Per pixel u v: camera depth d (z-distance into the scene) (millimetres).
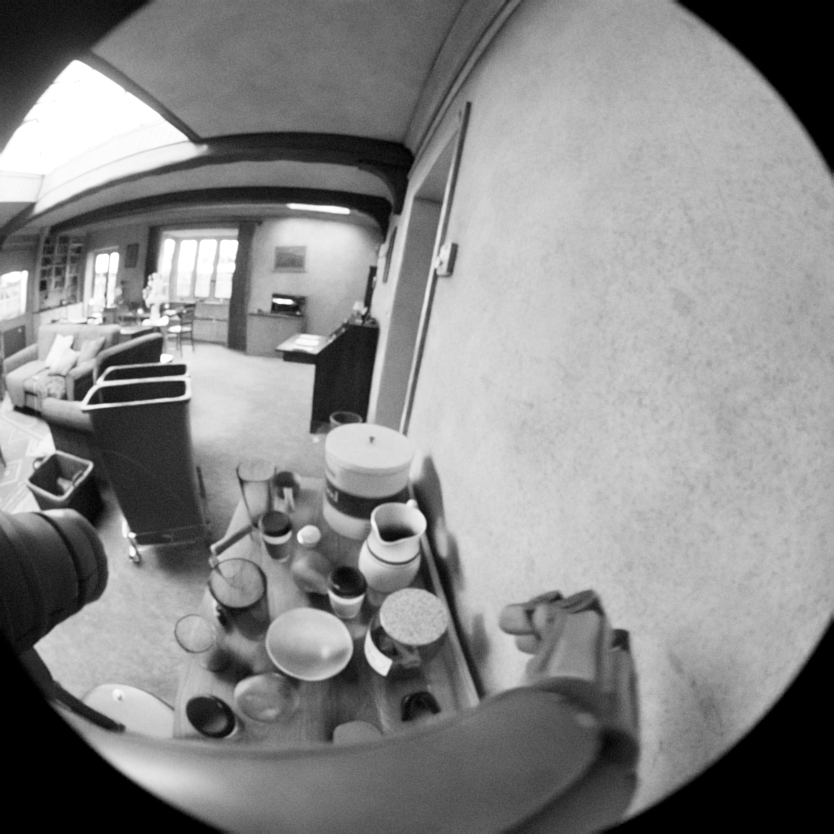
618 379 219
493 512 401
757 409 90
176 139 1359
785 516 54
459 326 633
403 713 254
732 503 98
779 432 71
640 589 149
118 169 1252
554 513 277
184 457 977
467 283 607
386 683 312
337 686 290
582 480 247
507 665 267
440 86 1006
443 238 811
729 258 102
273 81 936
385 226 3603
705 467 126
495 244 483
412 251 1718
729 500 101
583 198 253
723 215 96
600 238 236
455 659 335
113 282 4063
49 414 830
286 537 482
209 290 5301
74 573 67
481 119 561
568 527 251
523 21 251
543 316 339
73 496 748
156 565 934
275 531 464
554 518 275
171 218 3803
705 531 113
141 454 831
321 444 2519
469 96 665
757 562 64
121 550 880
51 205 930
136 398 931
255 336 4651
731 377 112
